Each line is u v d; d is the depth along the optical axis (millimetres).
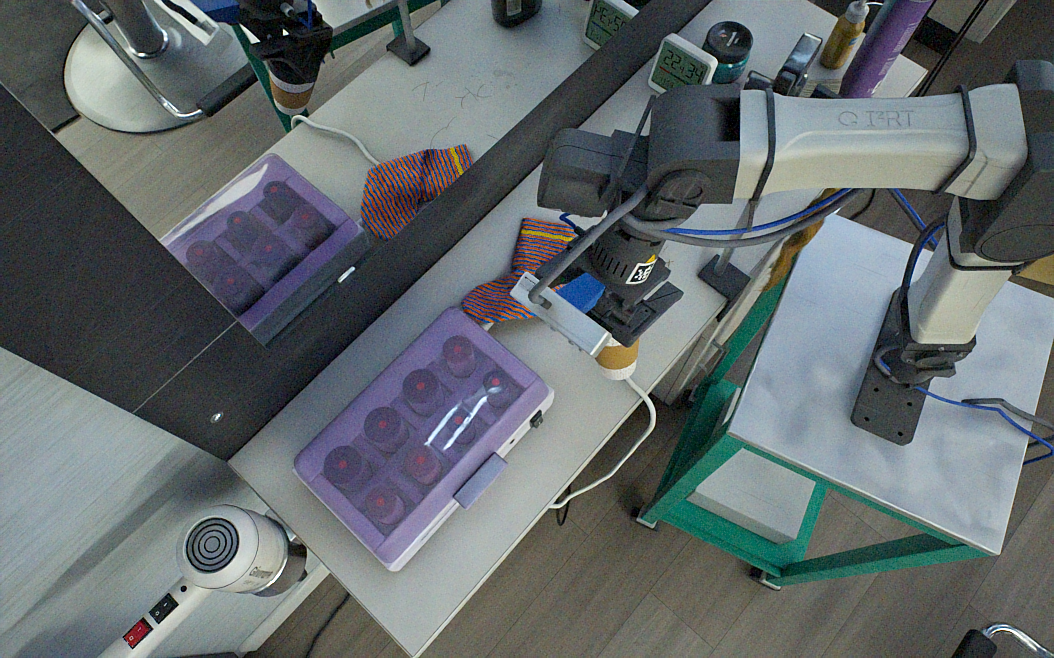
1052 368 1794
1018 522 1657
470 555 838
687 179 512
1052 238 518
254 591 844
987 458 836
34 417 628
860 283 925
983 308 674
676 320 943
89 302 554
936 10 2085
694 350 1370
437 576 830
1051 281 1862
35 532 734
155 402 701
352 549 844
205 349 709
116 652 752
